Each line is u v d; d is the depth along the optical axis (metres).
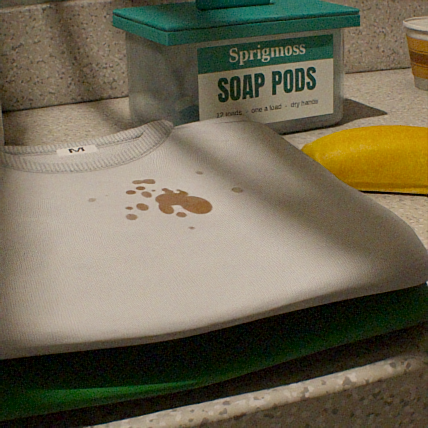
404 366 0.323
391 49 0.823
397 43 0.823
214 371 0.304
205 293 0.310
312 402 0.312
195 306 0.301
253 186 0.412
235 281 0.316
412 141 0.491
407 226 0.340
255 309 0.299
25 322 0.283
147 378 0.298
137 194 0.418
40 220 0.386
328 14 0.600
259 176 0.425
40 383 0.287
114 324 0.289
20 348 0.278
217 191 0.413
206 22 0.562
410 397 0.329
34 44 0.706
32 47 0.706
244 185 0.416
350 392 0.317
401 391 0.326
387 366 0.323
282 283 0.309
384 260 0.317
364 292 0.315
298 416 0.312
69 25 0.710
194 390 0.313
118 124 0.666
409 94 0.734
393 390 0.324
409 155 0.488
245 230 0.363
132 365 0.304
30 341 0.278
